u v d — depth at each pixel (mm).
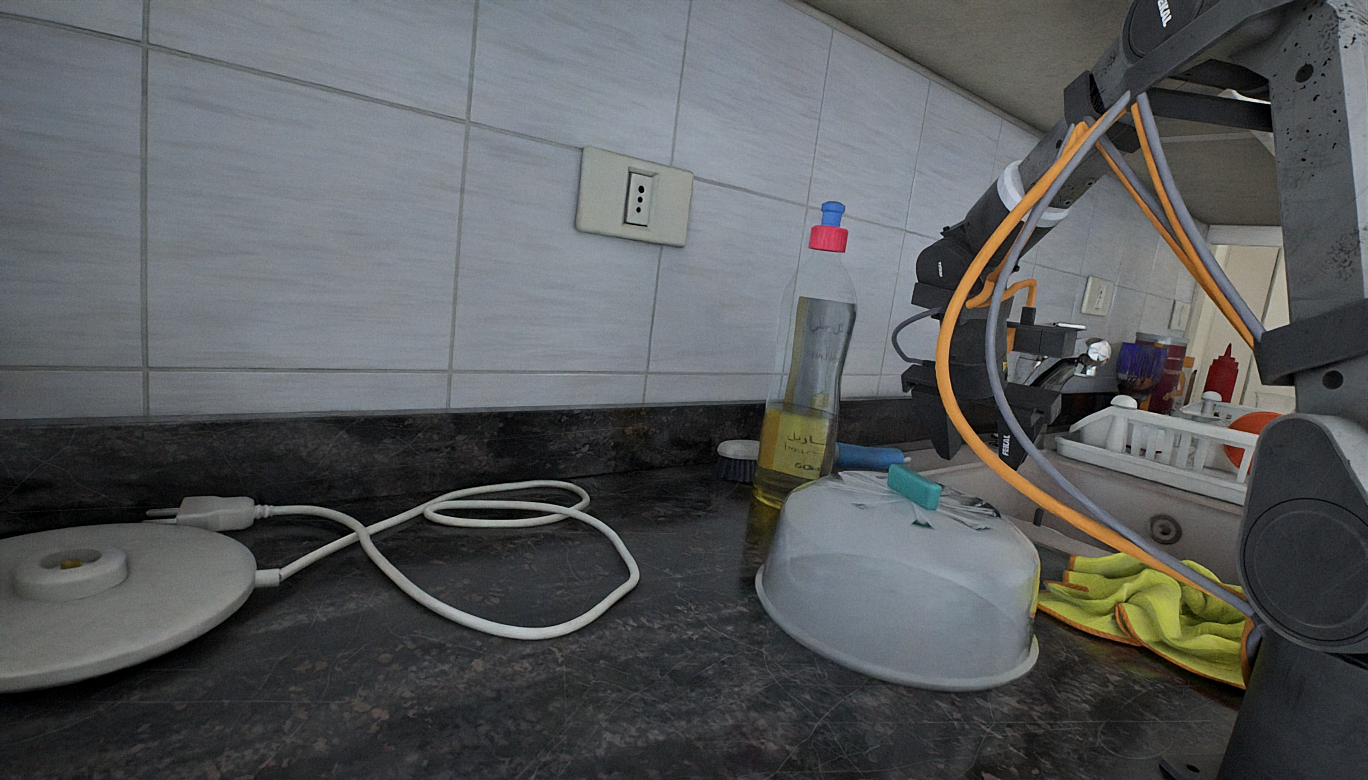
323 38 448
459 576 411
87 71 378
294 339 475
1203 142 1013
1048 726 334
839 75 765
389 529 463
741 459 680
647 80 611
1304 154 285
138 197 405
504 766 263
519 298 578
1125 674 395
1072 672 390
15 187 369
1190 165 1158
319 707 281
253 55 426
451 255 533
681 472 689
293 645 320
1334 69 276
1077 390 1399
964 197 979
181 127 411
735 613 411
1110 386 1518
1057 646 419
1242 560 277
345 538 424
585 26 563
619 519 540
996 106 998
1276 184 1205
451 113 511
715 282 713
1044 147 463
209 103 417
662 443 686
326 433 483
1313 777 252
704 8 633
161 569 339
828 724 315
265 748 254
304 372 484
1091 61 763
